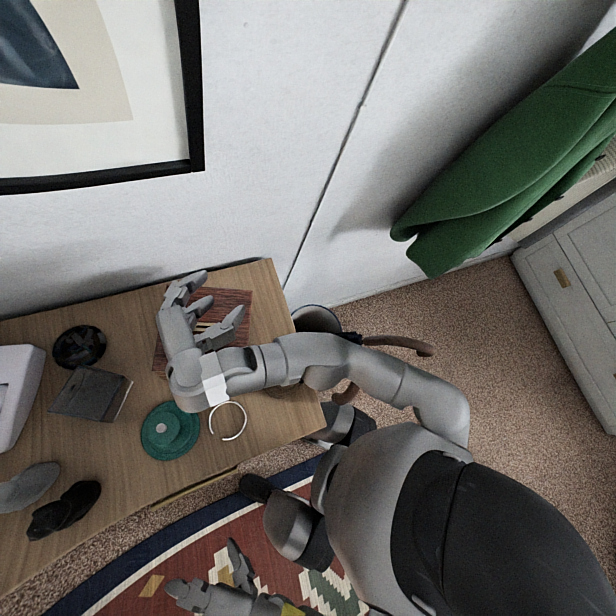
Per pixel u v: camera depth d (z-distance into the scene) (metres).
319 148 0.620
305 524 0.808
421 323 1.865
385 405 1.662
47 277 0.681
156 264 0.784
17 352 0.674
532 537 0.325
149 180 0.544
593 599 0.321
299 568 1.355
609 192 0.859
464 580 0.319
